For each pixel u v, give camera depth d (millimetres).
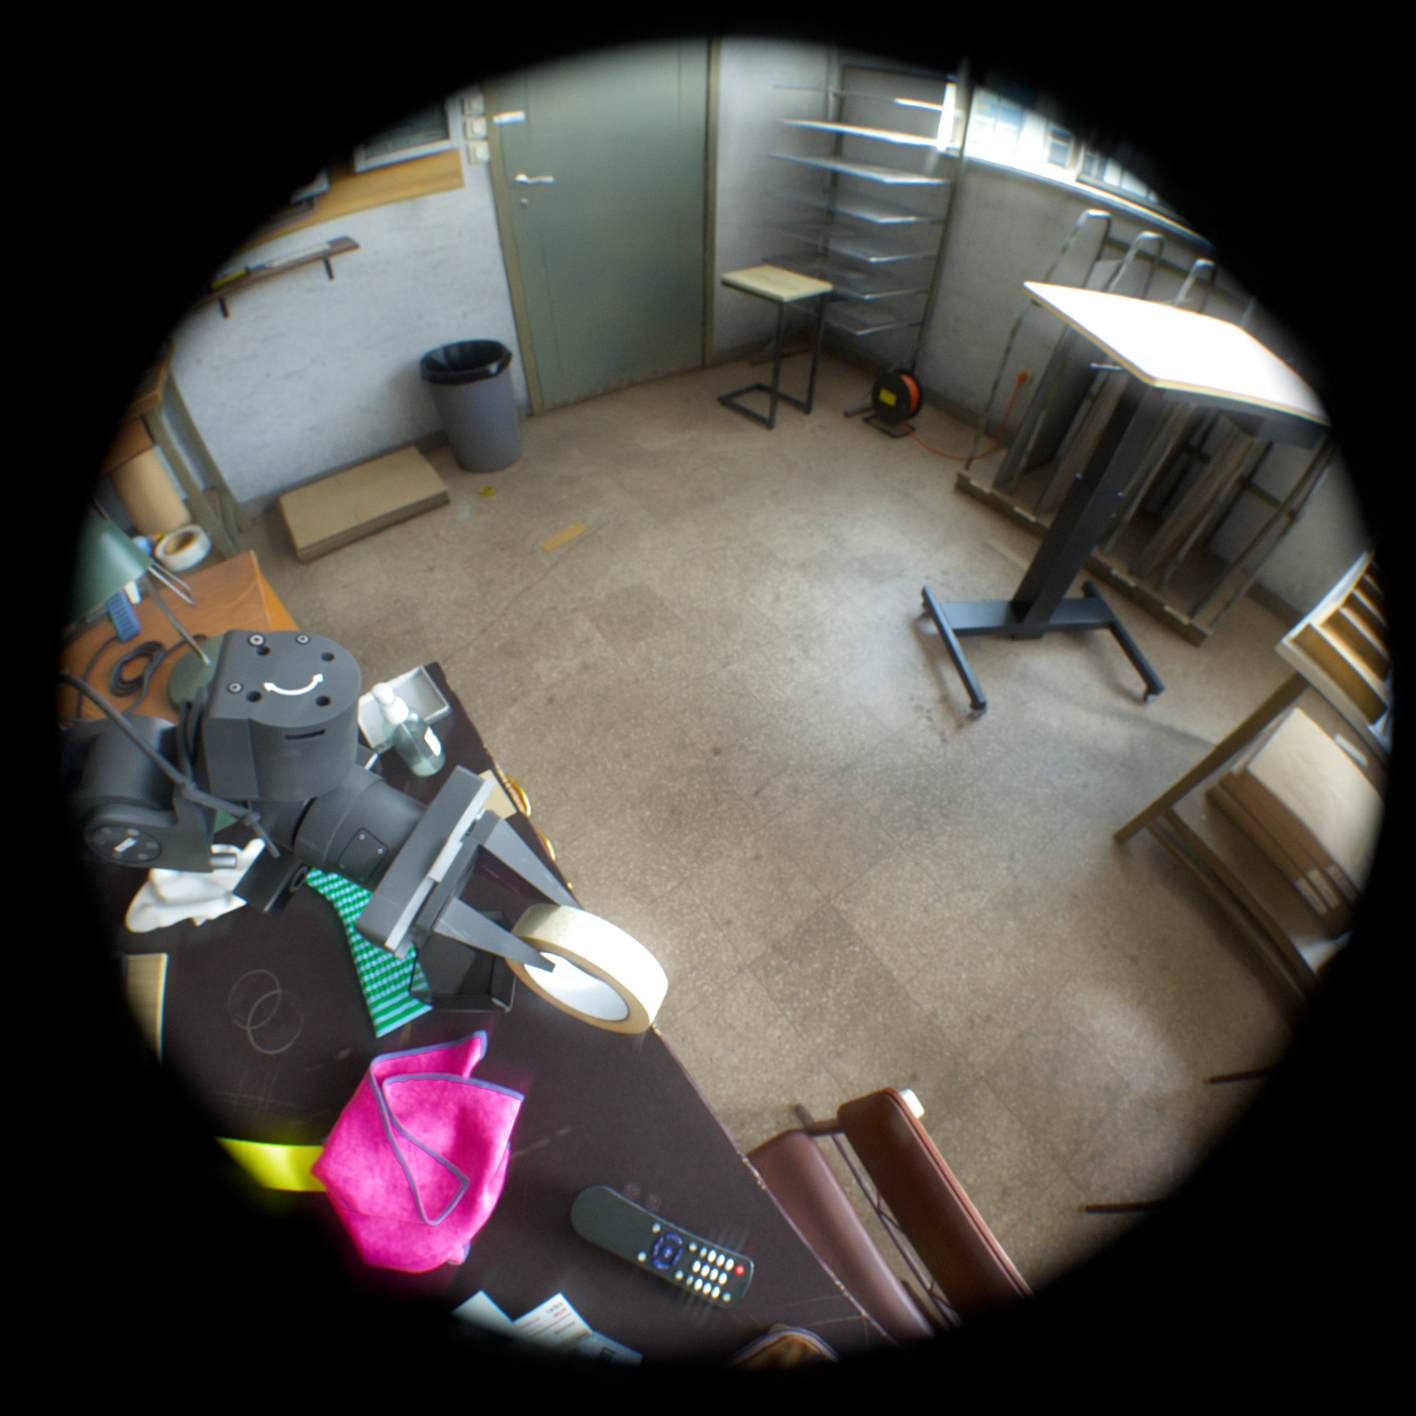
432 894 282
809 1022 1225
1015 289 2376
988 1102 1127
